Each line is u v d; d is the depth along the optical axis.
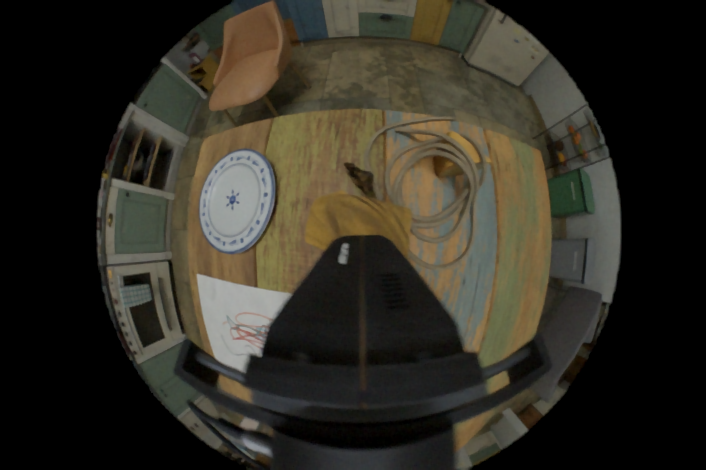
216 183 0.247
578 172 0.521
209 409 0.781
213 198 0.248
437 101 1.030
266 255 0.248
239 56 0.580
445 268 0.233
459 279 0.239
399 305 0.065
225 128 1.076
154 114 0.521
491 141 0.243
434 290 0.240
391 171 0.247
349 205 0.160
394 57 1.054
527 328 0.228
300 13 0.616
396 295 0.069
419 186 0.245
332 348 0.051
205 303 0.249
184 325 1.038
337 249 0.093
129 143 0.460
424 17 0.637
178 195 1.075
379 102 1.039
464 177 0.243
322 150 0.250
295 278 0.246
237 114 1.076
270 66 0.579
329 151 0.250
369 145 0.240
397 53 1.056
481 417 0.218
